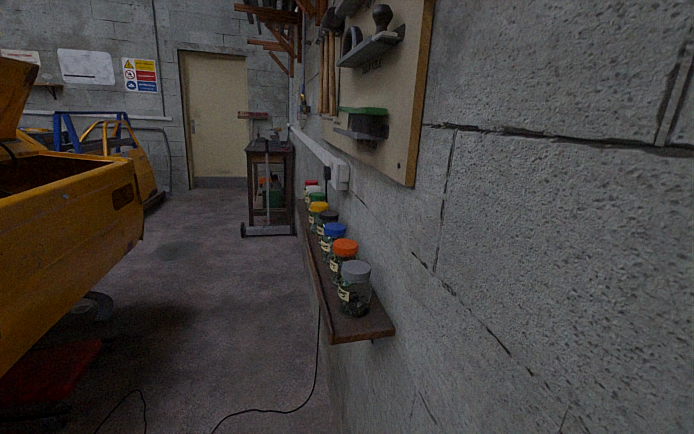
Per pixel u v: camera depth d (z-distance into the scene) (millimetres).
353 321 599
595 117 219
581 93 228
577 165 232
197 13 3993
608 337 211
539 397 268
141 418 1228
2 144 1363
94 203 1379
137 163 3503
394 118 538
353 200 910
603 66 213
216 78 4416
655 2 182
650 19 185
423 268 483
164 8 3881
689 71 170
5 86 1336
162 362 1505
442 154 423
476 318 355
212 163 4738
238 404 1315
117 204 1862
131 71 3974
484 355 340
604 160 213
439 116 429
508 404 305
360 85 744
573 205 236
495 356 323
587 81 224
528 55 276
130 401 1295
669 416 177
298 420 1263
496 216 320
